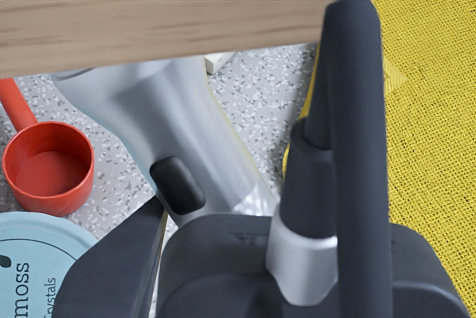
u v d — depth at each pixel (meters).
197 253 0.153
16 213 0.505
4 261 0.493
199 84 0.286
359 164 0.119
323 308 0.146
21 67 0.139
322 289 0.144
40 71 0.141
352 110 0.118
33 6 0.129
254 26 0.141
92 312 0.248
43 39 0.135
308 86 0.710
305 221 0.136
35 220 0.504
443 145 0.691
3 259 0.494
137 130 0.284
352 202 0.121
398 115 0.701
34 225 0.504
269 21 0.141
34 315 0.480
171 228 0.647
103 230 0.643
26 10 0.130
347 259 0.123
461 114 0.705
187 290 0.144
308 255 0.139
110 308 0.249
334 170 0.122
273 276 0.145
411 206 0.665
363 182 0.120
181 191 0.288
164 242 0.642
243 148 0.301
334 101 0.119
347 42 0.116
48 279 0.490
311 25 0.144
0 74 0.140
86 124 0.683
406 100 0.708
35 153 0.662
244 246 0.154
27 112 0.648
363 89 0.117
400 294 0.146
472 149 0.691
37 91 0.694
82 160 0.662
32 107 0.687
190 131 0.286
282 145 0.684
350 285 0.123
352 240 0.122
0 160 0.664
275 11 0.139
